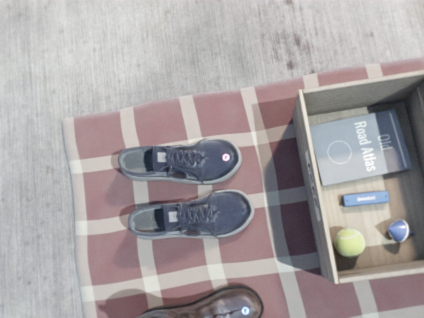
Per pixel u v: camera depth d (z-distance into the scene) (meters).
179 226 0.969
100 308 1.040
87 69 1.182
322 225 0.867
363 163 1.027
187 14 1.189
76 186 1.107
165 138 1.114
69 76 1.183
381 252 1.001
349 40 1.133
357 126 1.045
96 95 1.164
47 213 1.110
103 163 1.113
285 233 1.042
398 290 0.994
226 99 1.119
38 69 1.195
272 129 1.095
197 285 1.035
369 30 1.134
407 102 1.044
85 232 1.080
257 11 1.173
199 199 1.025
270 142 1.090
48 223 1.104
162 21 1.192
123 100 1.154
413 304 0.985
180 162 1.006
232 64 1.148
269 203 1.060
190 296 1.031
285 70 1.132
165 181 1.094
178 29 1.183
